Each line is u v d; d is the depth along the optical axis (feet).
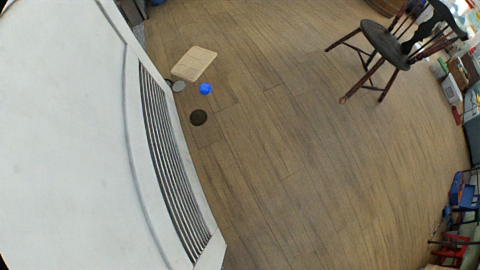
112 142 0.793
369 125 2.781
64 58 0.420
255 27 3.514
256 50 3.256
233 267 2.038
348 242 2.115
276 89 2.959
